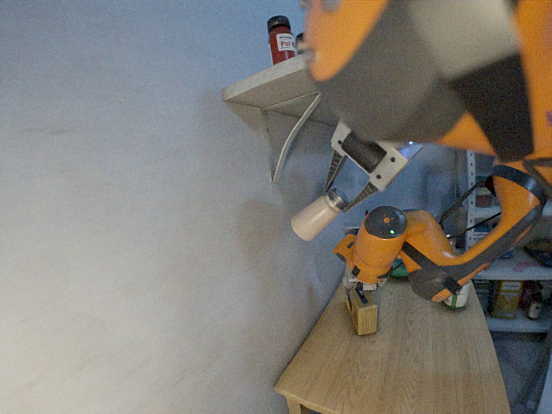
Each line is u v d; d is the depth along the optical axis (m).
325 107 0.504
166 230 0.263
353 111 0.071
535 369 0.456
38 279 0.141
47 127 0.153
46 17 0.134
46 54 0.142
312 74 0.082
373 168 0.232
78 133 0.178
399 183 1.452
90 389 0.157
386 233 0.329
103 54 0.191
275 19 0.299
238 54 0.388
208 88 0.327
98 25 0.181
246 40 0.409
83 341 0.165
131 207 0.227
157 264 0.249
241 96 0.344
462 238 1.270
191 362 0.271
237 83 0.327
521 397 0.480
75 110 0.174
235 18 0.379
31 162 0.142
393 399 0.321
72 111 0.171
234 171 0.374
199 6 0.303
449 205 1.288
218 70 0.344
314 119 0.646
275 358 0.448
